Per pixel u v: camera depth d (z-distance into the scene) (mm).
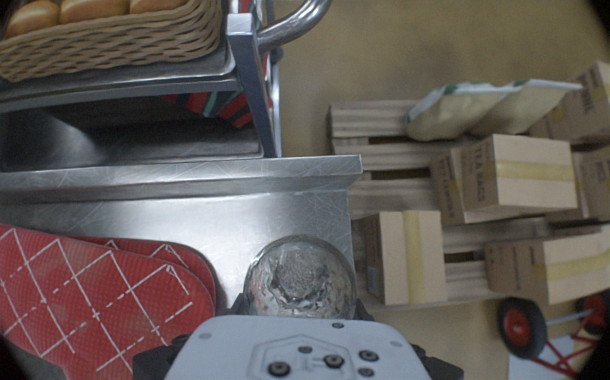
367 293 1027
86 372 259
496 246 996
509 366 1105
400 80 1362
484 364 1111
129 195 318
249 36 260
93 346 264
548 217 1085
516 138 788
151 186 277
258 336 122
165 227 337
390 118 1165
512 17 1472
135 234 334
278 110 1116
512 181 762
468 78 1377
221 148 669
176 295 279
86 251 286
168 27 276
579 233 951
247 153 668
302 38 1393
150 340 269
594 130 868
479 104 887
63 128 669
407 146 1143
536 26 1469
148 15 260
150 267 286
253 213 343
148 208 340
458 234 1078
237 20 259
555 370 856
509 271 926
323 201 348
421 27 1429
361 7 1442
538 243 798
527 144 786
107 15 300
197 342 116
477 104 890
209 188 303
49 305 272
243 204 345
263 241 336
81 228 333
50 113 564
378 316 1146
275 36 292
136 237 333
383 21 1429
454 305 1160
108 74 332
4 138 648
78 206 338
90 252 286
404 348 118
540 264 788
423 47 1404
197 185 284
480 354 1120
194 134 674
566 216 995
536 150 783
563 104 994
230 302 322
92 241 312
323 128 1302
